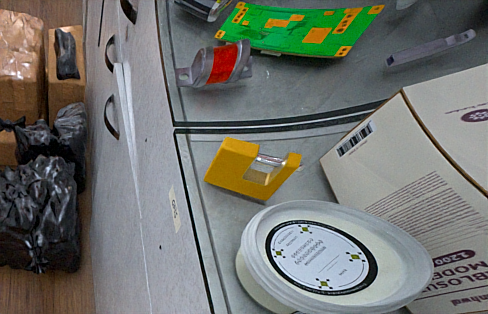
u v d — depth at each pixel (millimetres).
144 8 649
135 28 713
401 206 334
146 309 570
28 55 1496
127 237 740
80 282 1433
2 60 1481
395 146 348
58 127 1405
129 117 745
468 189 308
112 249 928
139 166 644
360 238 313
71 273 1446
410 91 355
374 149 361
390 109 359
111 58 1027
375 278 293
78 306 1380
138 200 647
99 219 1166
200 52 444
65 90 1546
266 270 286
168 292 457
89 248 1516
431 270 287
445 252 311
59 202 1228
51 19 2337
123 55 833
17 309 1363
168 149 465
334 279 292
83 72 1549
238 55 443
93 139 1543
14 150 1632
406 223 330
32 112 1573
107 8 1153
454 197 312
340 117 457
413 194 330
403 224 331
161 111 510
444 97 348
